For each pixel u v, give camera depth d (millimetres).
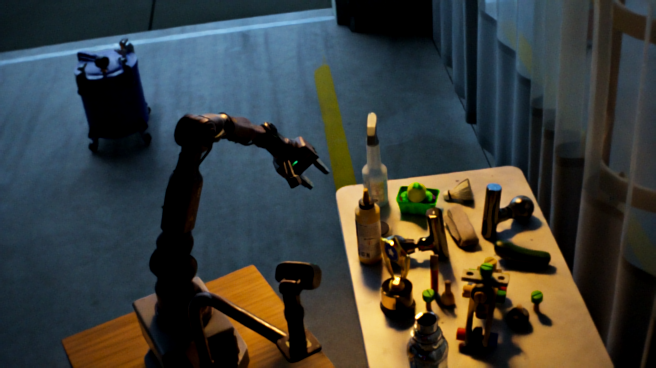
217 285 2395
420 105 4501
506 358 2106
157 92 4831
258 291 2363
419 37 5104
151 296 2112
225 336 2015
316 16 5434
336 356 3175
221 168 4189
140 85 4367
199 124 1851
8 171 4324
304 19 5411
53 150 4445
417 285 2340
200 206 3962
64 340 2262
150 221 3902
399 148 4205
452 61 4604
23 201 4104
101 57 4168
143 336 2156
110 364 2183
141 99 4385
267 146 2162
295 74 4861
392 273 2235
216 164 4219
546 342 2135
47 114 4748
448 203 2610
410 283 2253
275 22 5410
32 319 3443
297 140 2206
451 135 4260
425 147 4195
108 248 3771
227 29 5388
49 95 4921
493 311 2111
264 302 2327
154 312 2066
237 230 3804
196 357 1941
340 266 3567
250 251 3685
